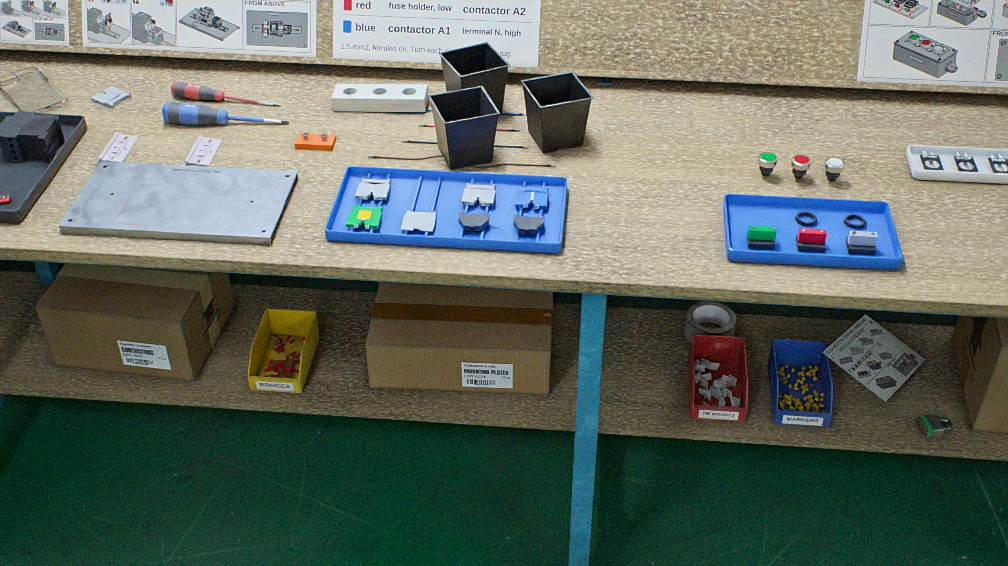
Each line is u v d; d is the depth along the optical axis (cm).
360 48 205.6
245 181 178.8
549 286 163.6
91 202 174.5
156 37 208.1
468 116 187.2
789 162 185.4
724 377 234.9
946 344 245.5
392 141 190.2
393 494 236.7
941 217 173.9
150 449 246.2
